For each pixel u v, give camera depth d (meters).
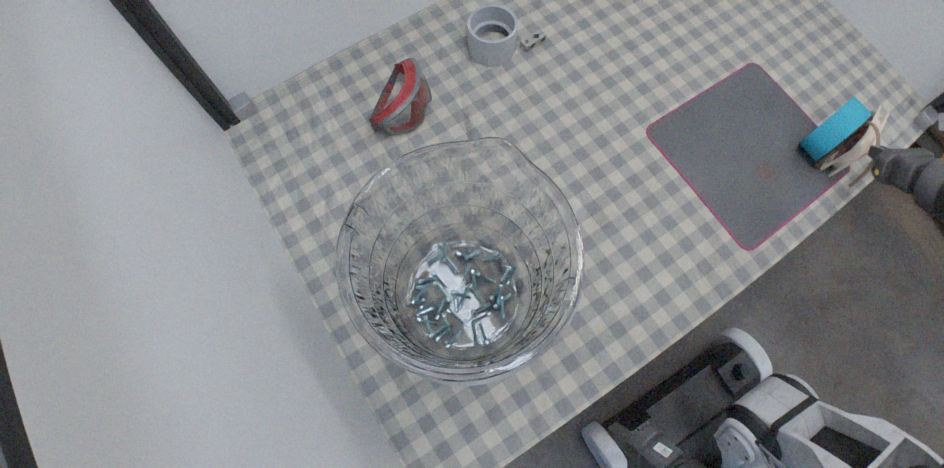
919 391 1.466
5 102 0.253
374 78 0.990
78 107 0.357
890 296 1.582
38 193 0.249
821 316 1.567
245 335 0.451
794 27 1.028
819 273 1.618
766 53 1.002
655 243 0.862
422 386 0.787
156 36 0.705
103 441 0.198
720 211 0.878
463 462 0.748
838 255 1.638
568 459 1.442
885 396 1.468
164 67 0.737
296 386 0.505
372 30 1.015
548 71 0.989
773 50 1.005
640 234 0.868
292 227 0.884
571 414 0.769
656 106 0.958
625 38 1.016
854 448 0.762
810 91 0.969
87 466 0.180
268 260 0.710
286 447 0.390
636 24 1.029
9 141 0.242
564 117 0.952
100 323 0.247
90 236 0.283
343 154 0.932
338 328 0.821
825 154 0.903
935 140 1.385
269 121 0.961
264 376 0.437
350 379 0.768
